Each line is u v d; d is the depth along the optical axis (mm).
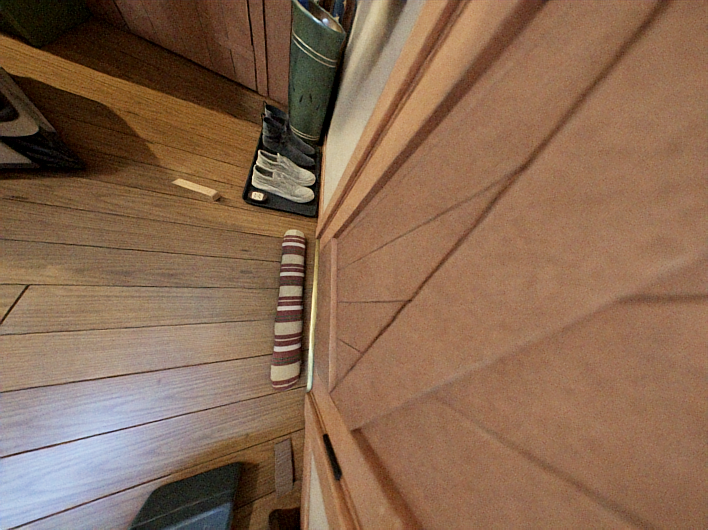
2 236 379
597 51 92
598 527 75
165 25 678
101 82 583
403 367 175
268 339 529
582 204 80
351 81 539
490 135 139
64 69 548
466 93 165
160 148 591
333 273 486
